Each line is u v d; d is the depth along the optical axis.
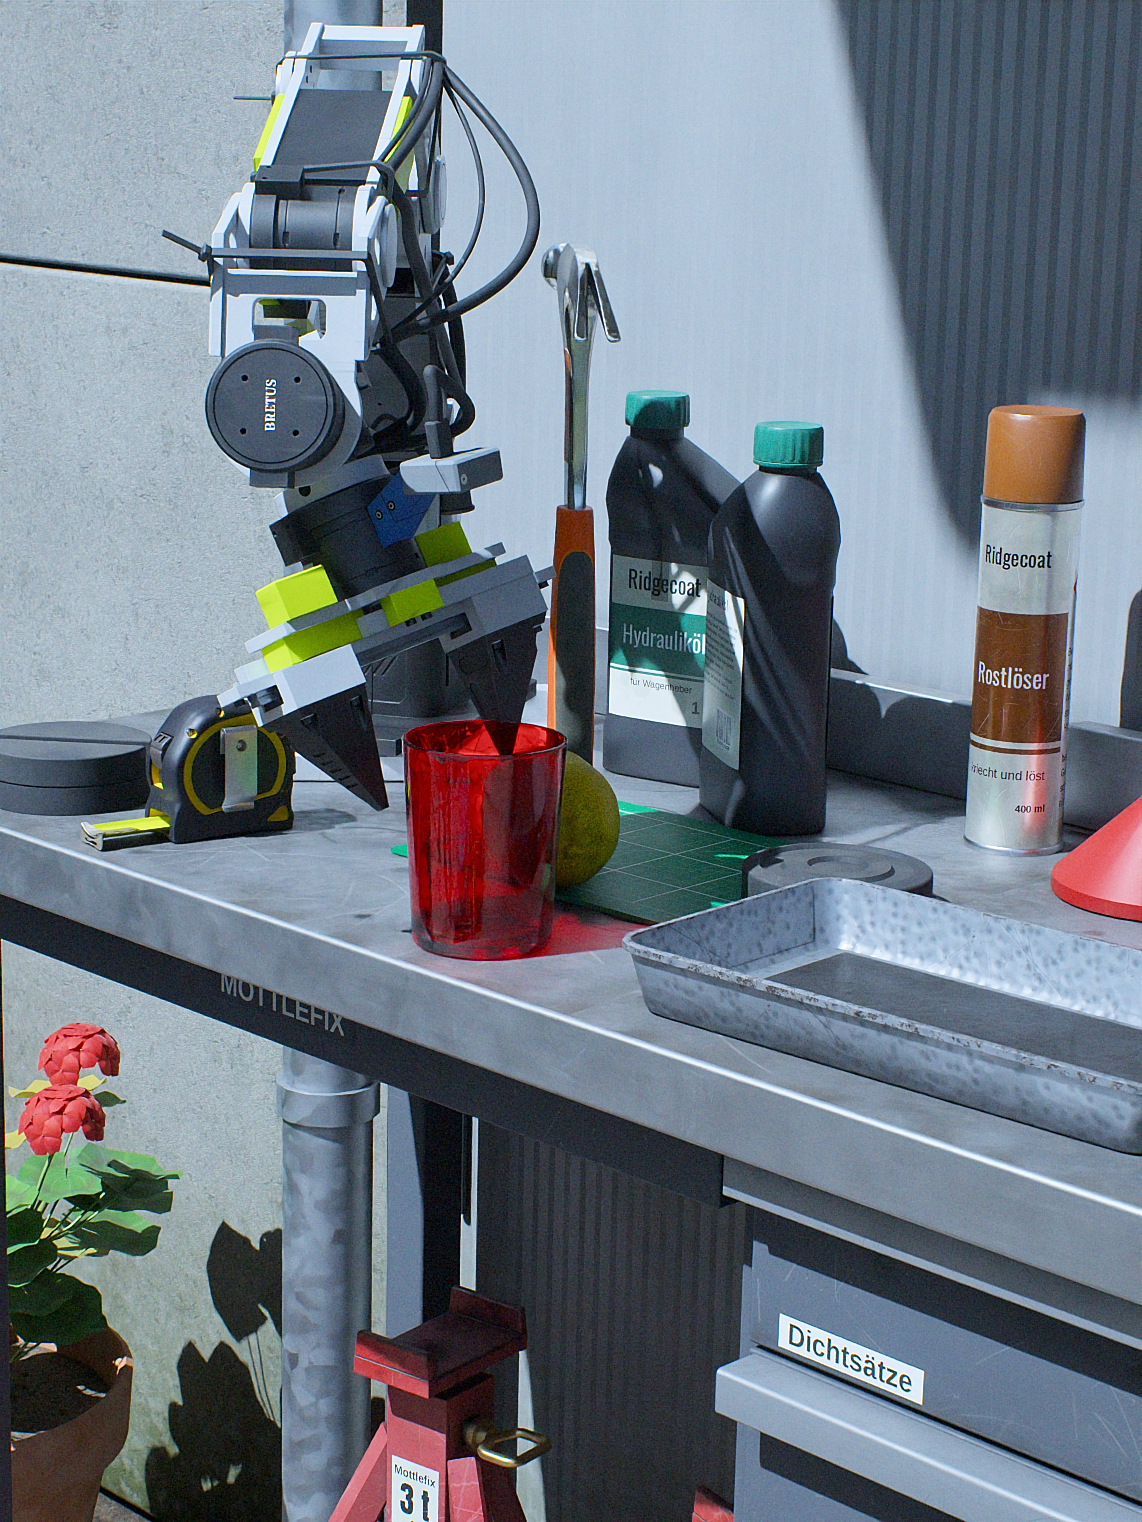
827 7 1.908
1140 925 1.612
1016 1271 1.291
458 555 1.585
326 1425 2.361
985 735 1.738
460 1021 1.493
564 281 1.680
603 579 2.118
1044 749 1.731
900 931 1.531
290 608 1.489
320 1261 2.331
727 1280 2.133
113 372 2.530
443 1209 2.244
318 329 1.809
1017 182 1.823
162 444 2.498
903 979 1.500
